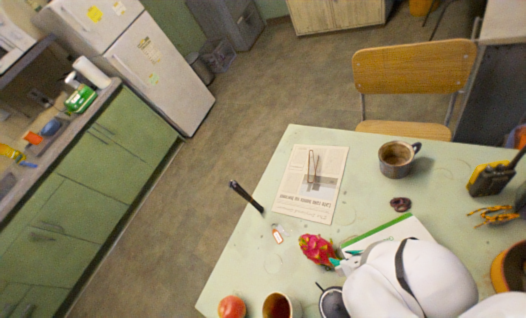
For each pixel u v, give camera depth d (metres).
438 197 0.624
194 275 1.676
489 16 0.842
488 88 0.957
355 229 0.673
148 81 2.041
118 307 1.827
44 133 1.729
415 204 0.639
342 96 1.929
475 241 0.546
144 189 2.342
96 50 1.717
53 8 1.484
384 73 0.940
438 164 0.665
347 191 0.741
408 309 0.194
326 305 0.549
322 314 0.548
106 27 1.722
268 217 0.817
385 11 2.027
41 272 1.760
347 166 0.785
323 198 0.760
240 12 2.737
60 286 1.879
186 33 2.895
